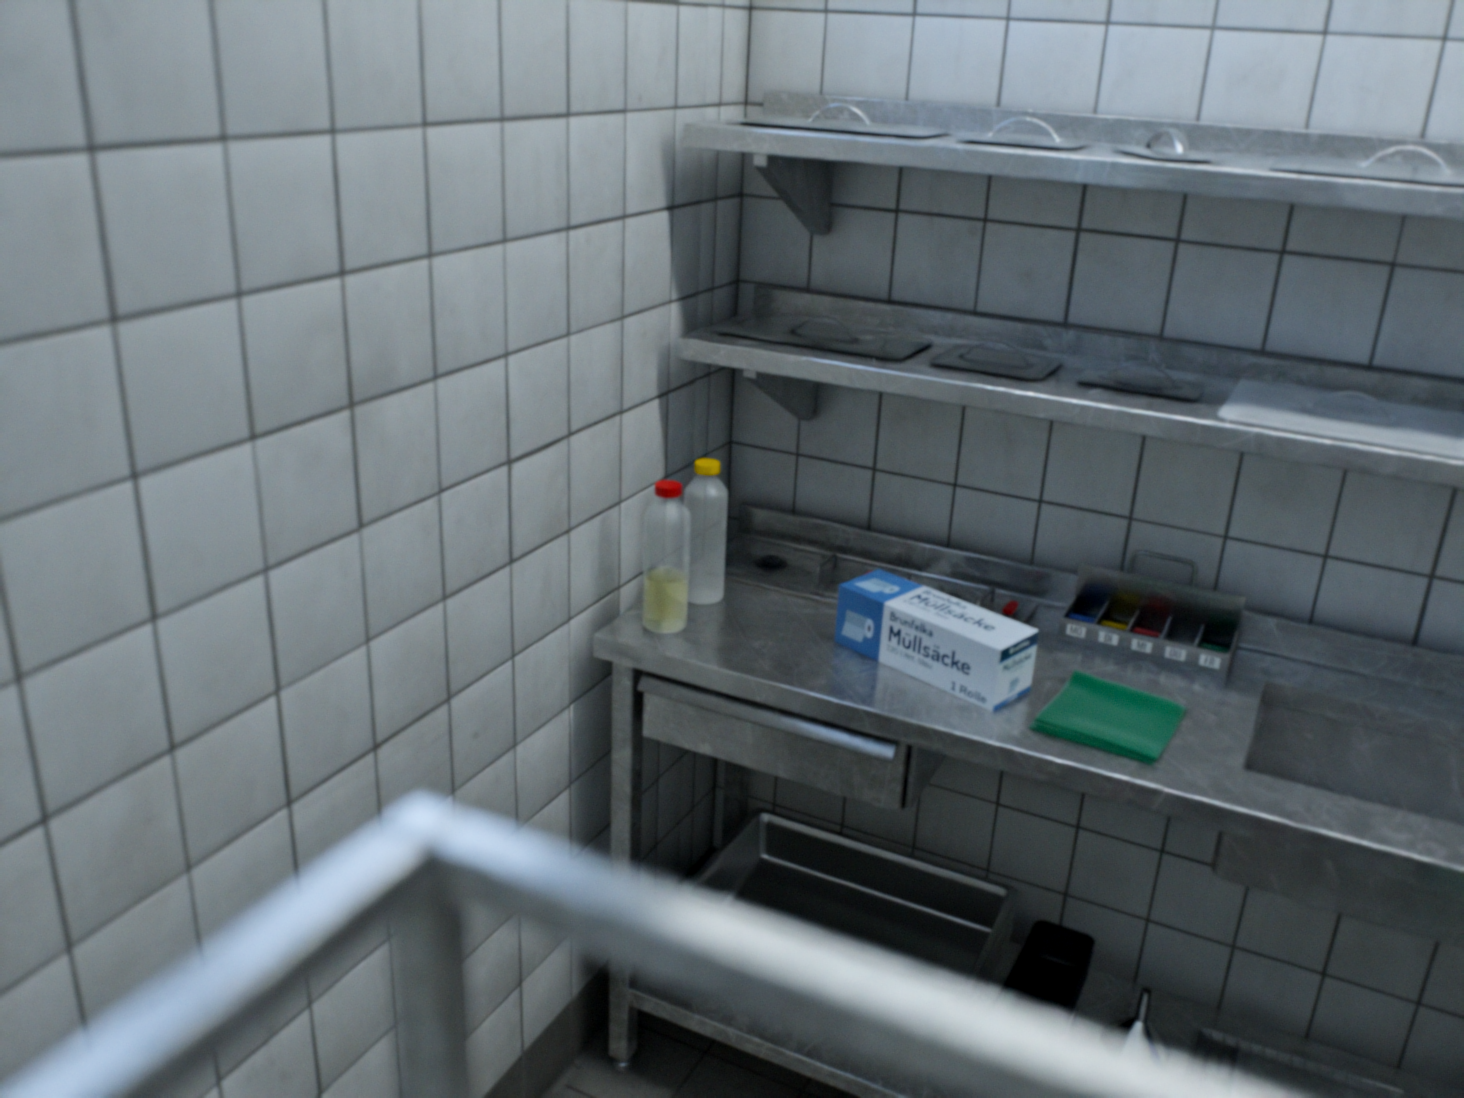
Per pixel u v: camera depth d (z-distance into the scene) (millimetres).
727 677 1961
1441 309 1859
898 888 2439
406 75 1473
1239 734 1842
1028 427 2193
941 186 2128
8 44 1049
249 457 1380
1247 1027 2290
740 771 2601
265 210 1329
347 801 1651
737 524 2518
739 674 1950
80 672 1242
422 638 1722
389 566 1629
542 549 1944
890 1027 433
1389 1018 2240
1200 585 2147
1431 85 1777
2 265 1085
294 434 1432
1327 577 2051
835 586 2244
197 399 1302
